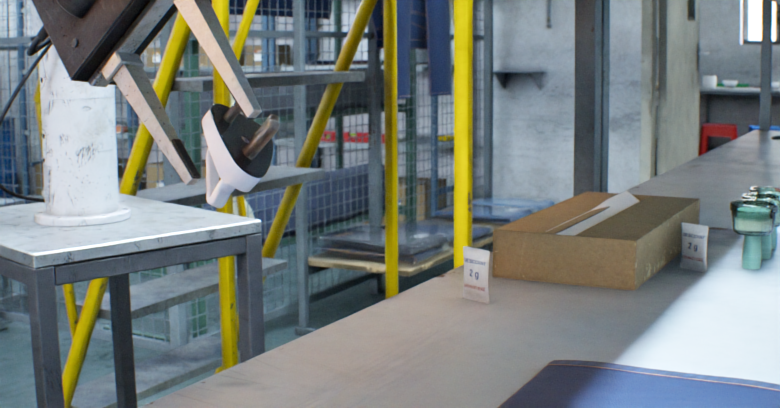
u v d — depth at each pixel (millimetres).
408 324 882
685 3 5477
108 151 1257
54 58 1213
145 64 6556
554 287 1013
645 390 682
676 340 818
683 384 688
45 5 714
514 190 5453
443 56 4024
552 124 5306
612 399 667
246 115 630
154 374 2173
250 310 1272
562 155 5301
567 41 5210
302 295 3718
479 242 4050
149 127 674
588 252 1010
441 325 878
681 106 5485
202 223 1248
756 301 938
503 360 775
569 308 929
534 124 5353
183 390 706
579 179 1384
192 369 2213
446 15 4039
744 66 8347
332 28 5858
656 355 778
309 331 3723
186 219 1278
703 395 667
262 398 692
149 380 2132
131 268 1145
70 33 697
